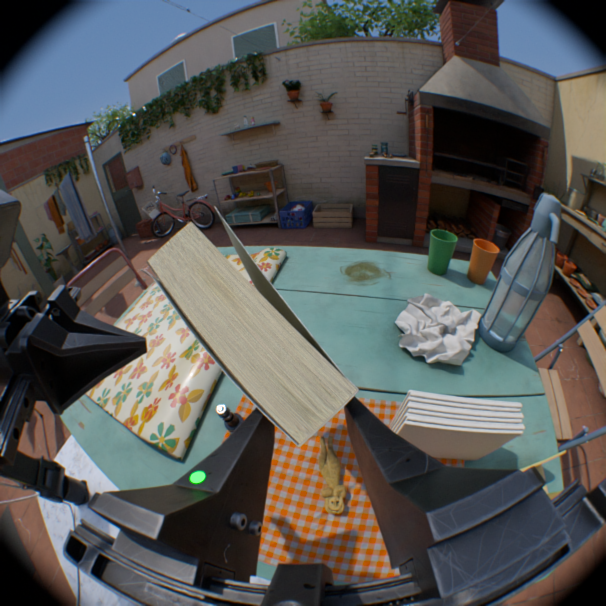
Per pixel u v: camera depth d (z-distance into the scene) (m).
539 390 0.260
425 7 1.151
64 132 1.896
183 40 2.753
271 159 2.593
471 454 0.206
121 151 2.694
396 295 0.505
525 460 0.186
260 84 1.872
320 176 2.627
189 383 0.345
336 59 1.515
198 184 3.030
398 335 0.418
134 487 0.214
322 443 0.264
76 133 2.188
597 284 0.951
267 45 3.023
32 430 0.744
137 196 3.370
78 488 0.199
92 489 0.228
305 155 2.474
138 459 0.254
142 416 0.306
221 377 0.384
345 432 0.294
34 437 0.706
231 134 2.408
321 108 2.008
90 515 0.180
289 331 0.082
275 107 2.083
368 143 2.189
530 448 0.195
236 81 1.814
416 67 1.352
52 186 2.110
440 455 0.229
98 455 0.241
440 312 0.434
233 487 0.053
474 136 1.635
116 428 0.292
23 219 1.683
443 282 0.526
